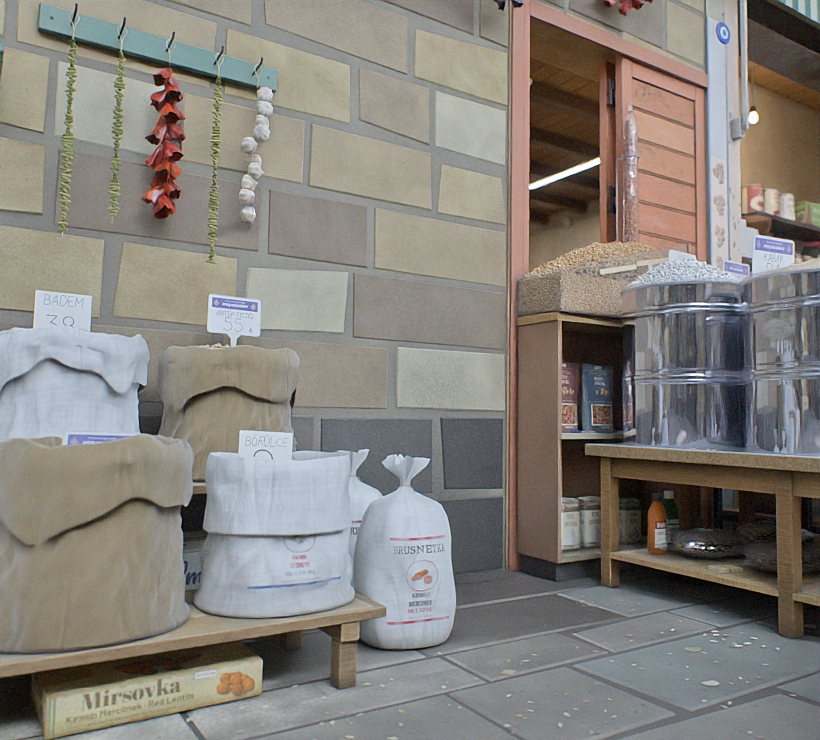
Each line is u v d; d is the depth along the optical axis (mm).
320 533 1555
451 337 2634
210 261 2091
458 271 2669
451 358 2628
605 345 3015
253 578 1471
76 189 1983
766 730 1363
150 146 2096
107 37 2021
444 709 1431
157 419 2062
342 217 2421
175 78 2147
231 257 2211
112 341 1684
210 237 2093
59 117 1970
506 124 2839
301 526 1515
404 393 2512
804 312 1965
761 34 3993
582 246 9250
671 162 3399
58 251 1947
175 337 2102
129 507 1331
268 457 1720
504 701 1478
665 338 2356
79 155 1991
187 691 1400
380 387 2465
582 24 3078
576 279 2628
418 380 2546
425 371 2564
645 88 3328
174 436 1833
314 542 1540
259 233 2264
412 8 2621
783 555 1966
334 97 2429
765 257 2207
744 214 4088
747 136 5811
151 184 2048
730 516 3246
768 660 1758
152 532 1362
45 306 1820
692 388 2308
